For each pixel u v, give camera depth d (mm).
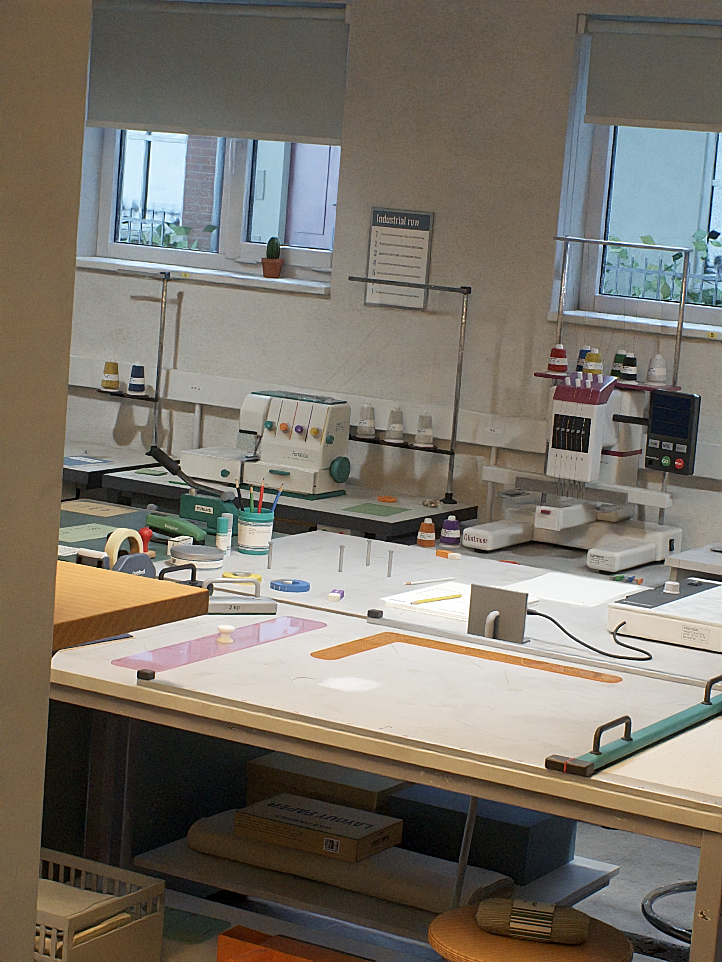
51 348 1639
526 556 6739
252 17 7663
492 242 7230
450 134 7273
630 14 6934
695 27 6853
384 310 7445
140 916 4322
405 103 7344
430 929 3830
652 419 6608
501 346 7245
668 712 3944
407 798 5104
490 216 7226
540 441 7151
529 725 3775
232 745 5395
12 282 1591
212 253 8002
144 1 7839
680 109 6937
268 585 4804
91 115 8032
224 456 7272
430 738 3639
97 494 8085
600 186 7247
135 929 4223
